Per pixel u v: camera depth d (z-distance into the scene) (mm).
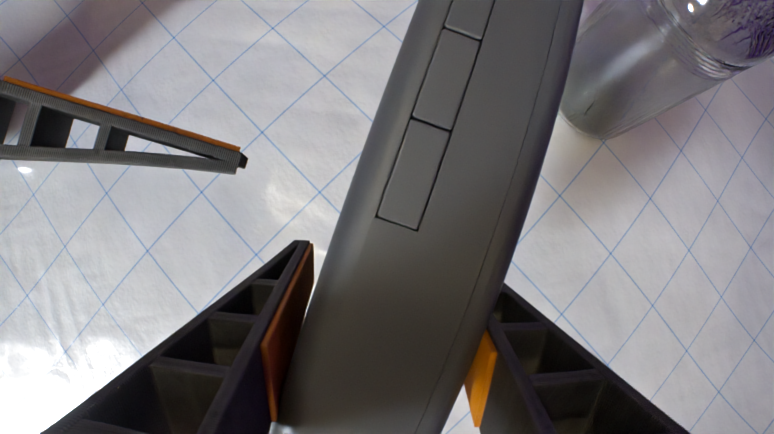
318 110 247
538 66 59
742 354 241
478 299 59
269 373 57
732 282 246
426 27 59
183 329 55
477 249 59
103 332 225
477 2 58
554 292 240
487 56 59
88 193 235
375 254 59
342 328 59
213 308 63
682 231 249
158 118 242
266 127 244
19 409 215
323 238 238
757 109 265
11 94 51
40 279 226
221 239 236
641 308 241
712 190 254
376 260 59
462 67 59
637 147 254
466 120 59
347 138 245
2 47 244
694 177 254
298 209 240
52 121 59
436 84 58
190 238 235
